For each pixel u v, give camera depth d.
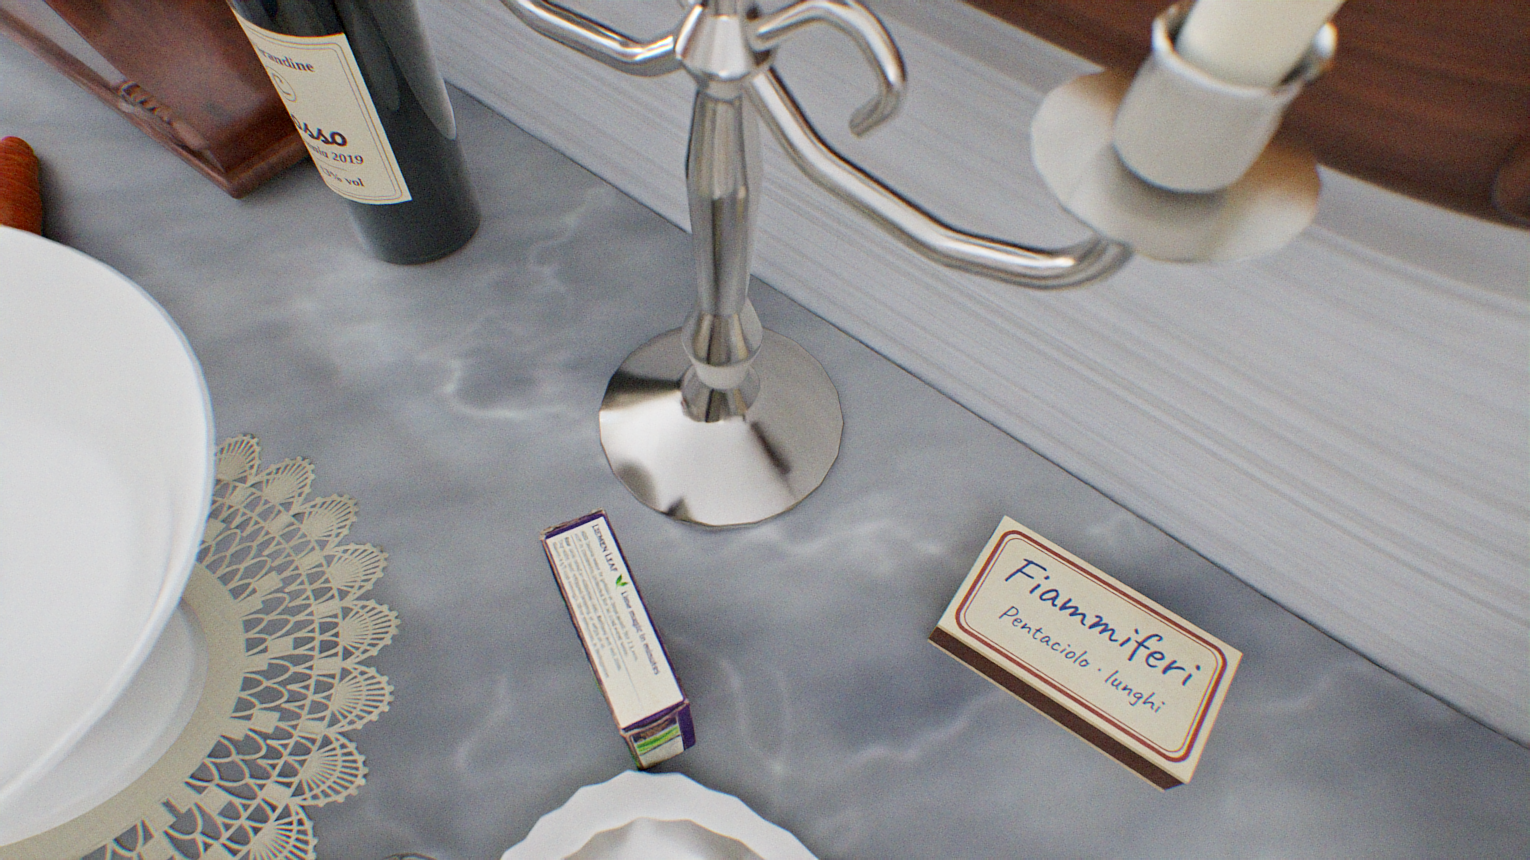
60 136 0.539
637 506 0.430
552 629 0.398
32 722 0.280
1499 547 0.332
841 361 0.476
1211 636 0.381
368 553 0.414
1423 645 0.386
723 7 0.246
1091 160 0.200
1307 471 0.357
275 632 0.394
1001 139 0.341
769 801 0.365
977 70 0.326
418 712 0.379
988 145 0.346
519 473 0.437
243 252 0.502
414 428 0.448
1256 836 0.365
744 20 0.250
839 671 0.393
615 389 0.451
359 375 0.463
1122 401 0.396
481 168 0.540
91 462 0.323
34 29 0.525
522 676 0.388
